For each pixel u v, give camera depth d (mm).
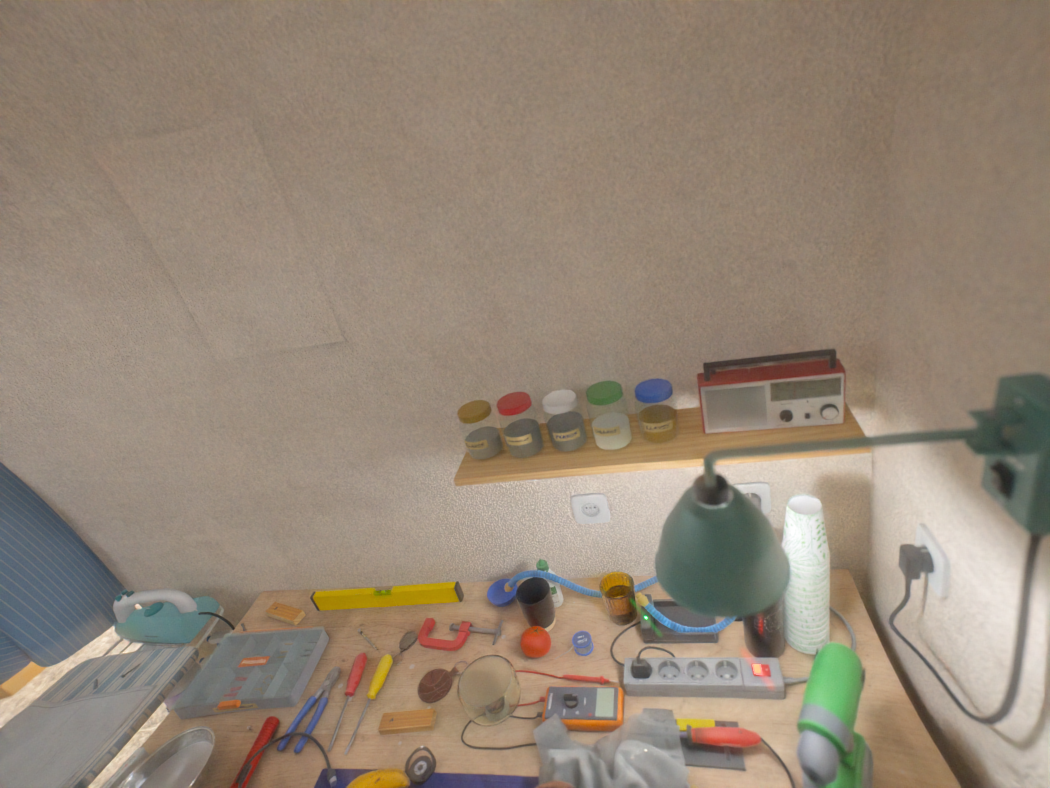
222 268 1120
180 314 1190
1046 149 558
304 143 974
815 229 910
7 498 1526
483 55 865
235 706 1223
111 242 1132
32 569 1551
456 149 939
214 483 1427
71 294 1208
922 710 1064
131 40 946
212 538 1534
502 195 963
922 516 889
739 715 1002
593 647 1186
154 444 1392
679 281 986
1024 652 679
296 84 930
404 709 1162
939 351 760
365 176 985
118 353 1268
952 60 689
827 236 912
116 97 993
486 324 1087
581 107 878
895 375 922
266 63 922
